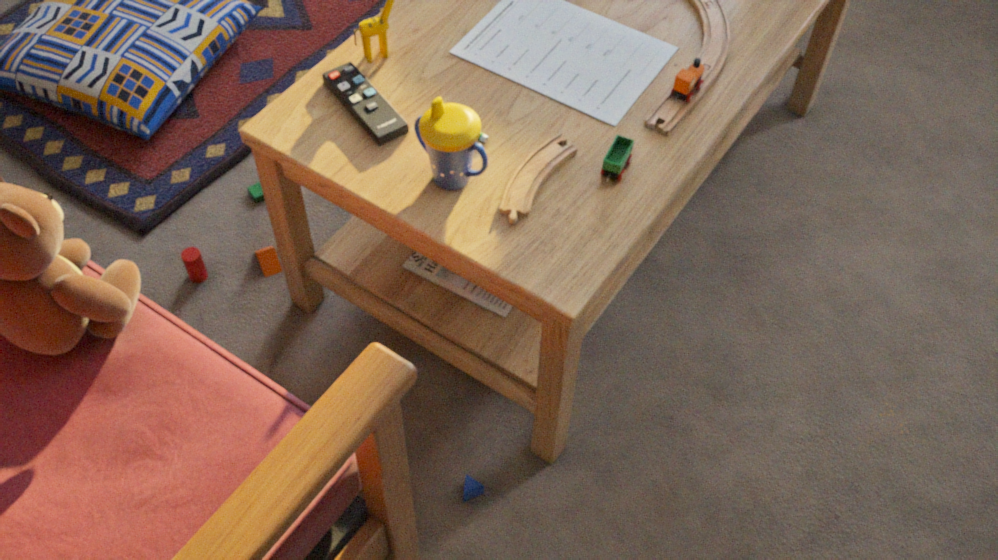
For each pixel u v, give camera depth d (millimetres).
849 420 1686
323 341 1760
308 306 1777
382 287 1649
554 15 1618
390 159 1424
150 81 1993
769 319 1807
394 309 1640
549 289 1292
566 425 1568
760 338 1782
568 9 1628
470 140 1306
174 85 2019
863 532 1567
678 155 1439
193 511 1104
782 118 2117
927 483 1619
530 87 1515
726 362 1750
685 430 1668
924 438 1668
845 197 1987
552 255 1325
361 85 1488
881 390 1722
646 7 1638
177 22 2079
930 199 1988
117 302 1162
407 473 1165
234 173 1994
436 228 1349
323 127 1459
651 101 1505
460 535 1551
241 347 1749
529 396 1547
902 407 1703
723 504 1590
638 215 1370
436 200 1379
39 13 2101
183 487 1122
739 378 1731
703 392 1713
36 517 1094
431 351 1631
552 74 1534
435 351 1622
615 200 1386
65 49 2024
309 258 1700
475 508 1578
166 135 2045
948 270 1882
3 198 1058
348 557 1187
